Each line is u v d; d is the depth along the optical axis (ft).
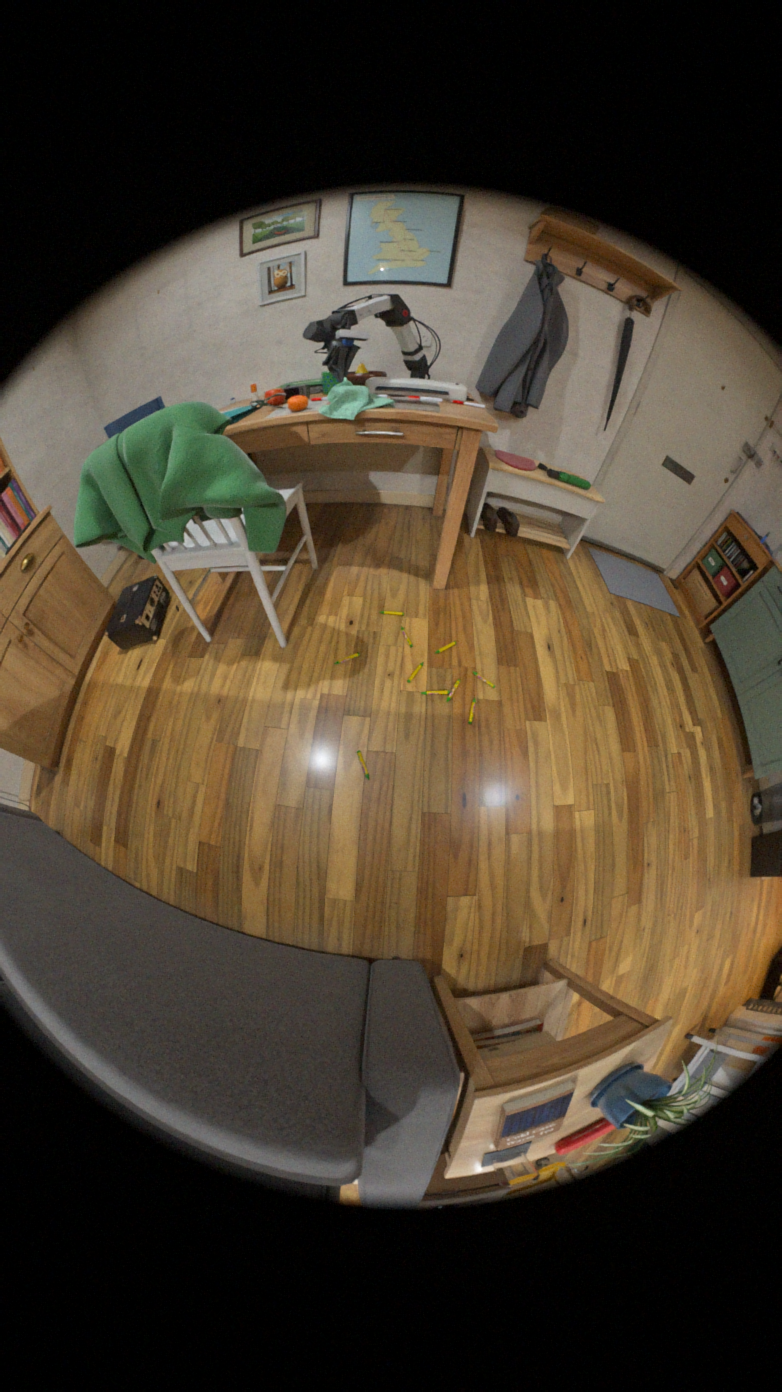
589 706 3.427
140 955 0.786
